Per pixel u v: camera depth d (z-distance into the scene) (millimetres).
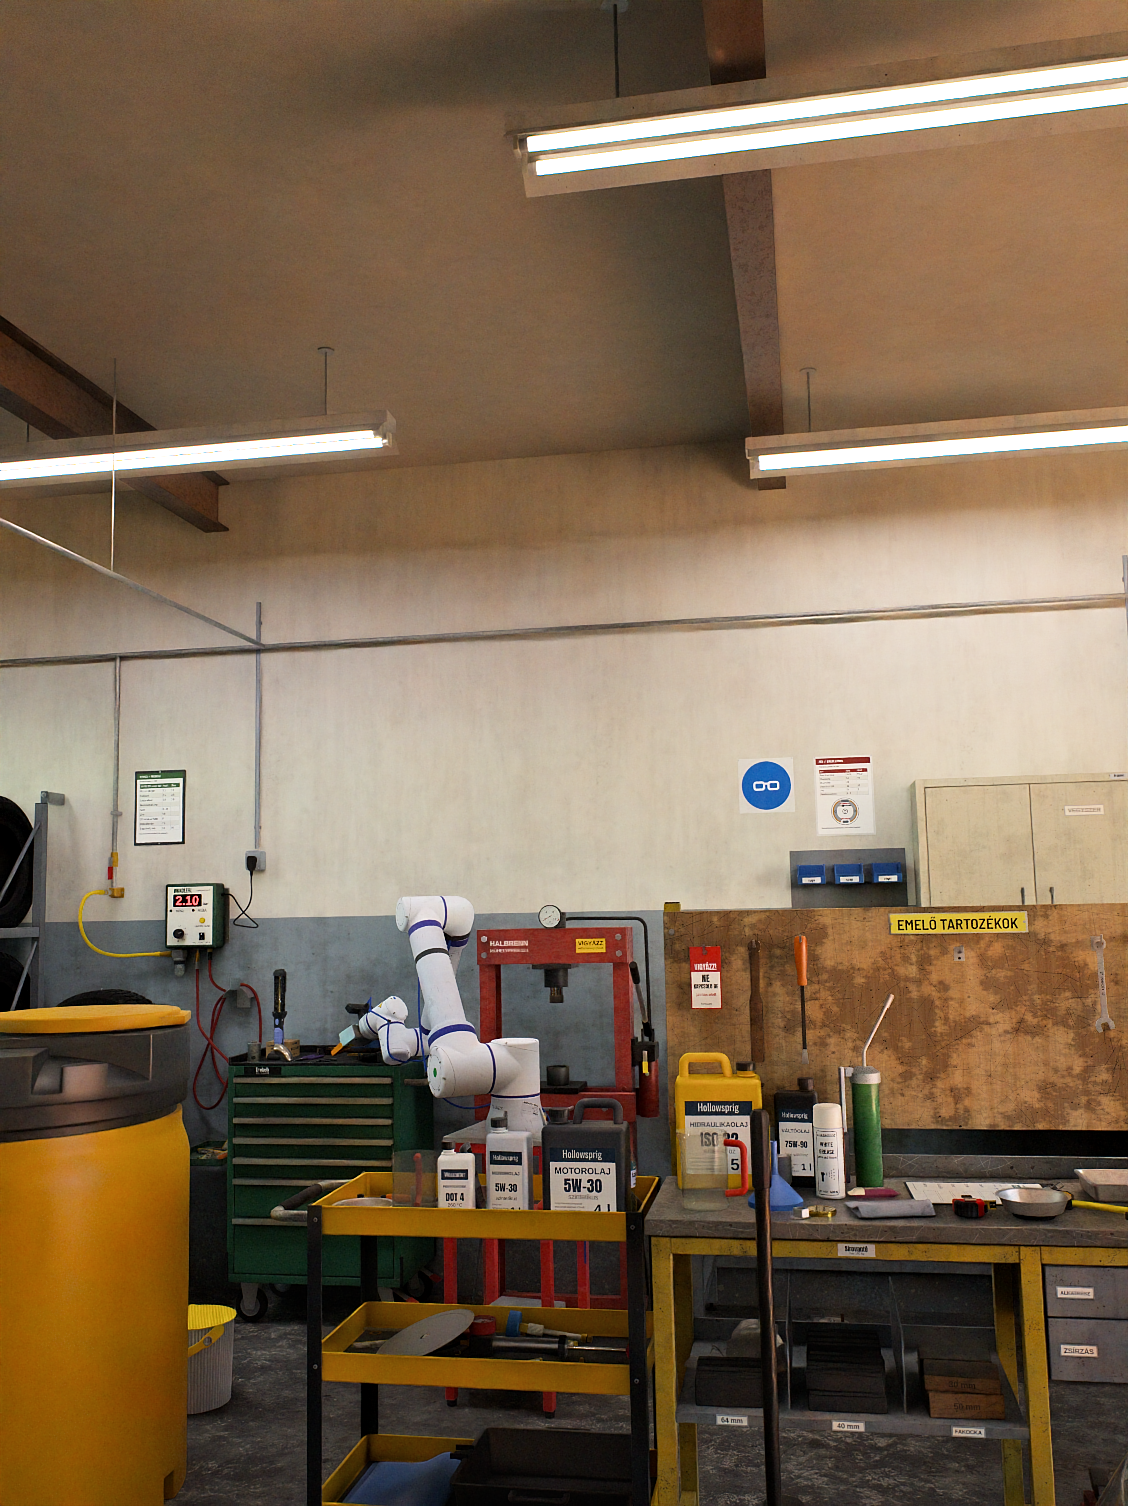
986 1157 3123
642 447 5451
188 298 4055
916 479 5233
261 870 5549
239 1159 4932
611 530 5441
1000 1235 2646
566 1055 5238
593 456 5490
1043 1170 3097
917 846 4879
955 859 4806
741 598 5310
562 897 5311
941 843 4822
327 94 3059
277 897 5533
